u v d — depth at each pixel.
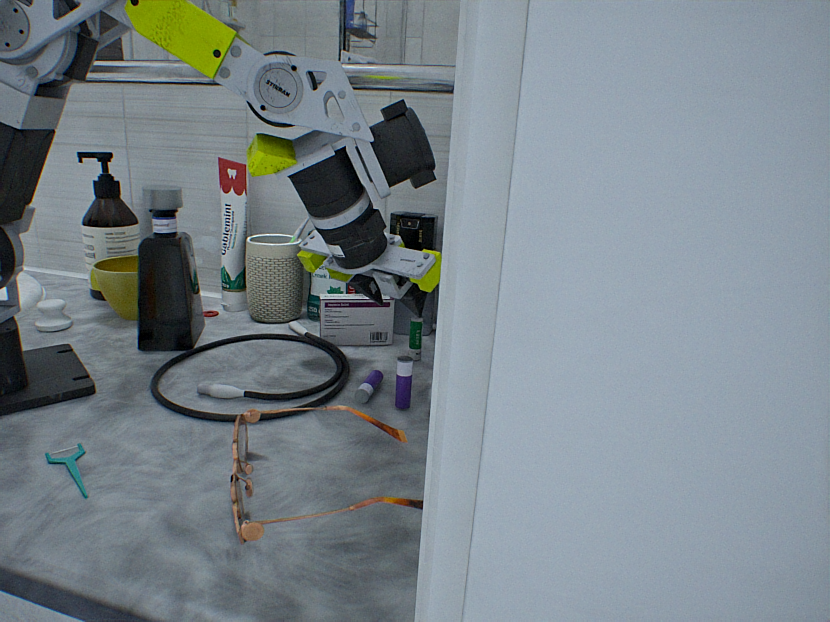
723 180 0.066
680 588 0.083
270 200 0.746
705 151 0.066
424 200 0.691
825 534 0.075
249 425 0.466
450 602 0.102
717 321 0.071
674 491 0.079
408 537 0.346
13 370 0.471
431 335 0.706
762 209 0.066
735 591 0.081
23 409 0.462
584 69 0.067
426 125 0.664
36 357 0.547
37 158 0.448
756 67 0.062
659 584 0.084
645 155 0.068
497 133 0.076
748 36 0.061
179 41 0.393
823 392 0.070
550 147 0.070
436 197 0.686
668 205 0.068
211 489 0.380
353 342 0.654
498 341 0.080
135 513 0.351
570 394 0.079
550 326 0.077
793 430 0.072
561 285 0.075
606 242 0.072
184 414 0.472
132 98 0.757
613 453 0.080
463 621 0.096
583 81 0.067
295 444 0.442
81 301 0.753
